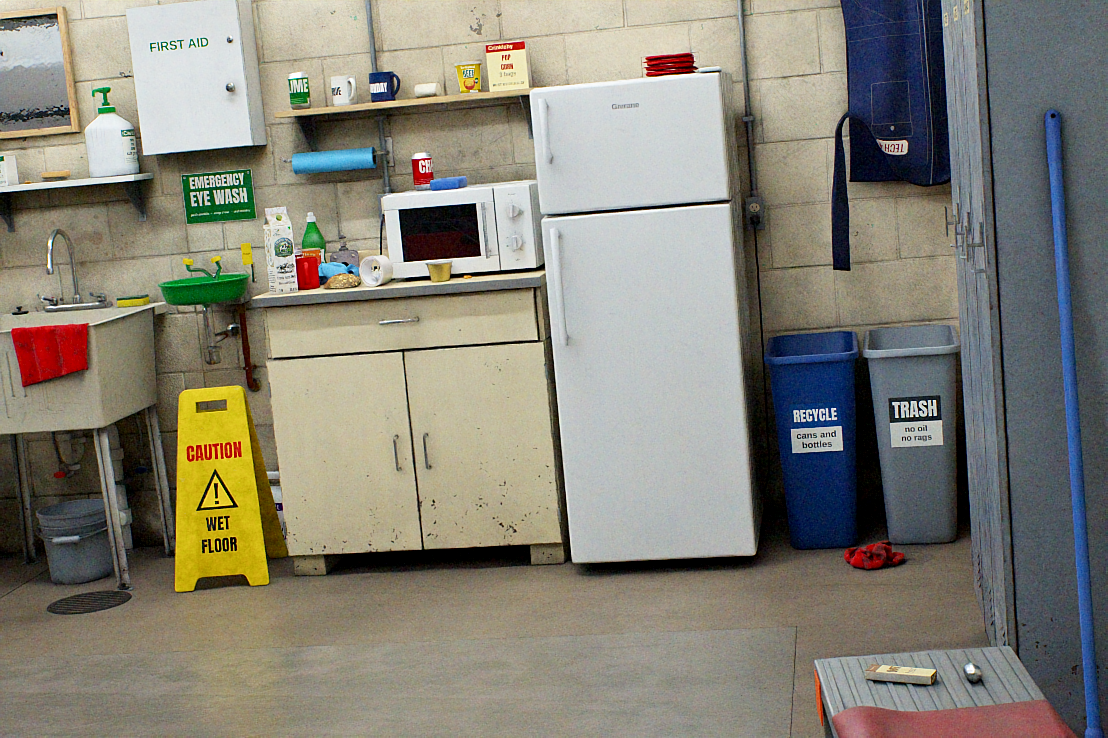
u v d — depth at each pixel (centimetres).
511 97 566.4
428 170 551.7
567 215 508.2
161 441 589.1
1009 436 335.7
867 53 532.3
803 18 548.2
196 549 544.0
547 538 532.2
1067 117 324.9
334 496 540.8
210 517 545.0
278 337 535.6
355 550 542.5
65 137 592.1
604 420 509.3
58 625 517.2
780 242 560.1
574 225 501.8
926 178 535.7
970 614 447.3
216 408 598.8
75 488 611.6
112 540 550.5
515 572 530.5
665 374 504.4
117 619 517.9
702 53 554.7
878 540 529.4
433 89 554.5
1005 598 341.2
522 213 528.0
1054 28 322.8
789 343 561.0
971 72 338.3
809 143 553.9
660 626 461.4
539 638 460.4
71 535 562.8
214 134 568.1
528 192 526.8
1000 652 262.7
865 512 566.2
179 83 567.2
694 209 495.8
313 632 485.4
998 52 325.0
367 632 480.6
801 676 411.2
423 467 534.8
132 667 467.6
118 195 592.4
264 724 411.8
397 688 429.6
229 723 414.8
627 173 497.1
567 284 504.8
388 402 533.3
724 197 494.0
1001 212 329.4
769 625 453.5
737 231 522.3
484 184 557.6
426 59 568.7
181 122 569.2
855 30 532.8
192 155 586.1
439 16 565.9
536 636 462.5
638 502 511.6
